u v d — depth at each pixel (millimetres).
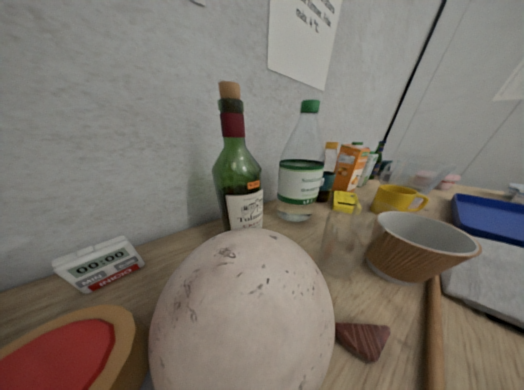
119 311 139
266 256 87
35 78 154
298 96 383
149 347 85
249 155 209
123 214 253
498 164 708
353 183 527
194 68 230
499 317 178
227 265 81
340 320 178
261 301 72
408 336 165
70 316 134
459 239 199
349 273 239
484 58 638
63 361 106
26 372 101
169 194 286
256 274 78
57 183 193
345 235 329
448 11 657
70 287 207
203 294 74
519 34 572
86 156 199
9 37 138
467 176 787
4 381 97
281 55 306
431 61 736
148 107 216
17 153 166
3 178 167
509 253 257
